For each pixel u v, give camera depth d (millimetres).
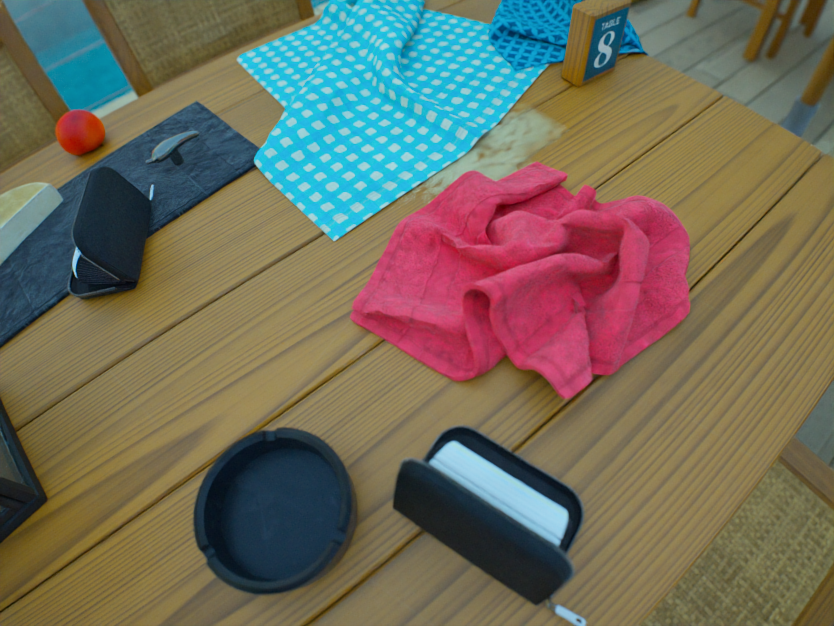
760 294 388
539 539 236
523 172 475
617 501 309
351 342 389
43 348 405
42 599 288
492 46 617
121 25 777
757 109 1671
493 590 285
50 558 305
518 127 524
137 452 347
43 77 743
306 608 285
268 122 560
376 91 567
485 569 280
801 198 444
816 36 1978
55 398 376
